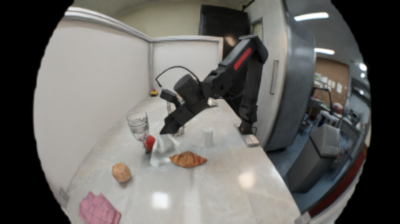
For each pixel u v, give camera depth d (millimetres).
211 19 936
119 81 565
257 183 269
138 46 732
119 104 590
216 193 251
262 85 988
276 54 696
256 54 339
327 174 625
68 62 119
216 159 377
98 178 199
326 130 483
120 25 364
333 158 362
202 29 991
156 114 699
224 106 891
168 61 1078
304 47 696
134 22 1252
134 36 618
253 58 355
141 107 804
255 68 367
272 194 219
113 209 126
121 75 578
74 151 180
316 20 482
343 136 1238
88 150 277
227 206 210
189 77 261
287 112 1045
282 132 1171
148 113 707
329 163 399
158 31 1432
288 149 1420
